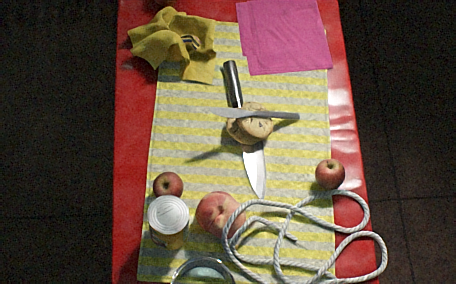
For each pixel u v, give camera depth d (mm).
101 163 2228
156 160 1414
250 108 1418
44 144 2247
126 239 1342
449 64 2469
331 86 1517
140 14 1574
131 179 1397
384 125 2344
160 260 1324
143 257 1324
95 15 2479
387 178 2258
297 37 1559
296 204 1380
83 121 2290
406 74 2439
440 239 2175
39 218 2136
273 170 1418
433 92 2412
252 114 1403
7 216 2132
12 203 2152
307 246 1351
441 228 2191
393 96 2396
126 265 1320
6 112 2290
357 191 1412
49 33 2436
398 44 2493
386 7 2564
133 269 1317
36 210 2147
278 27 1568
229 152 1431
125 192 1385
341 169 1361
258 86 1503
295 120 1471
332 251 1349
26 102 2310
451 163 2294
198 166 1413
